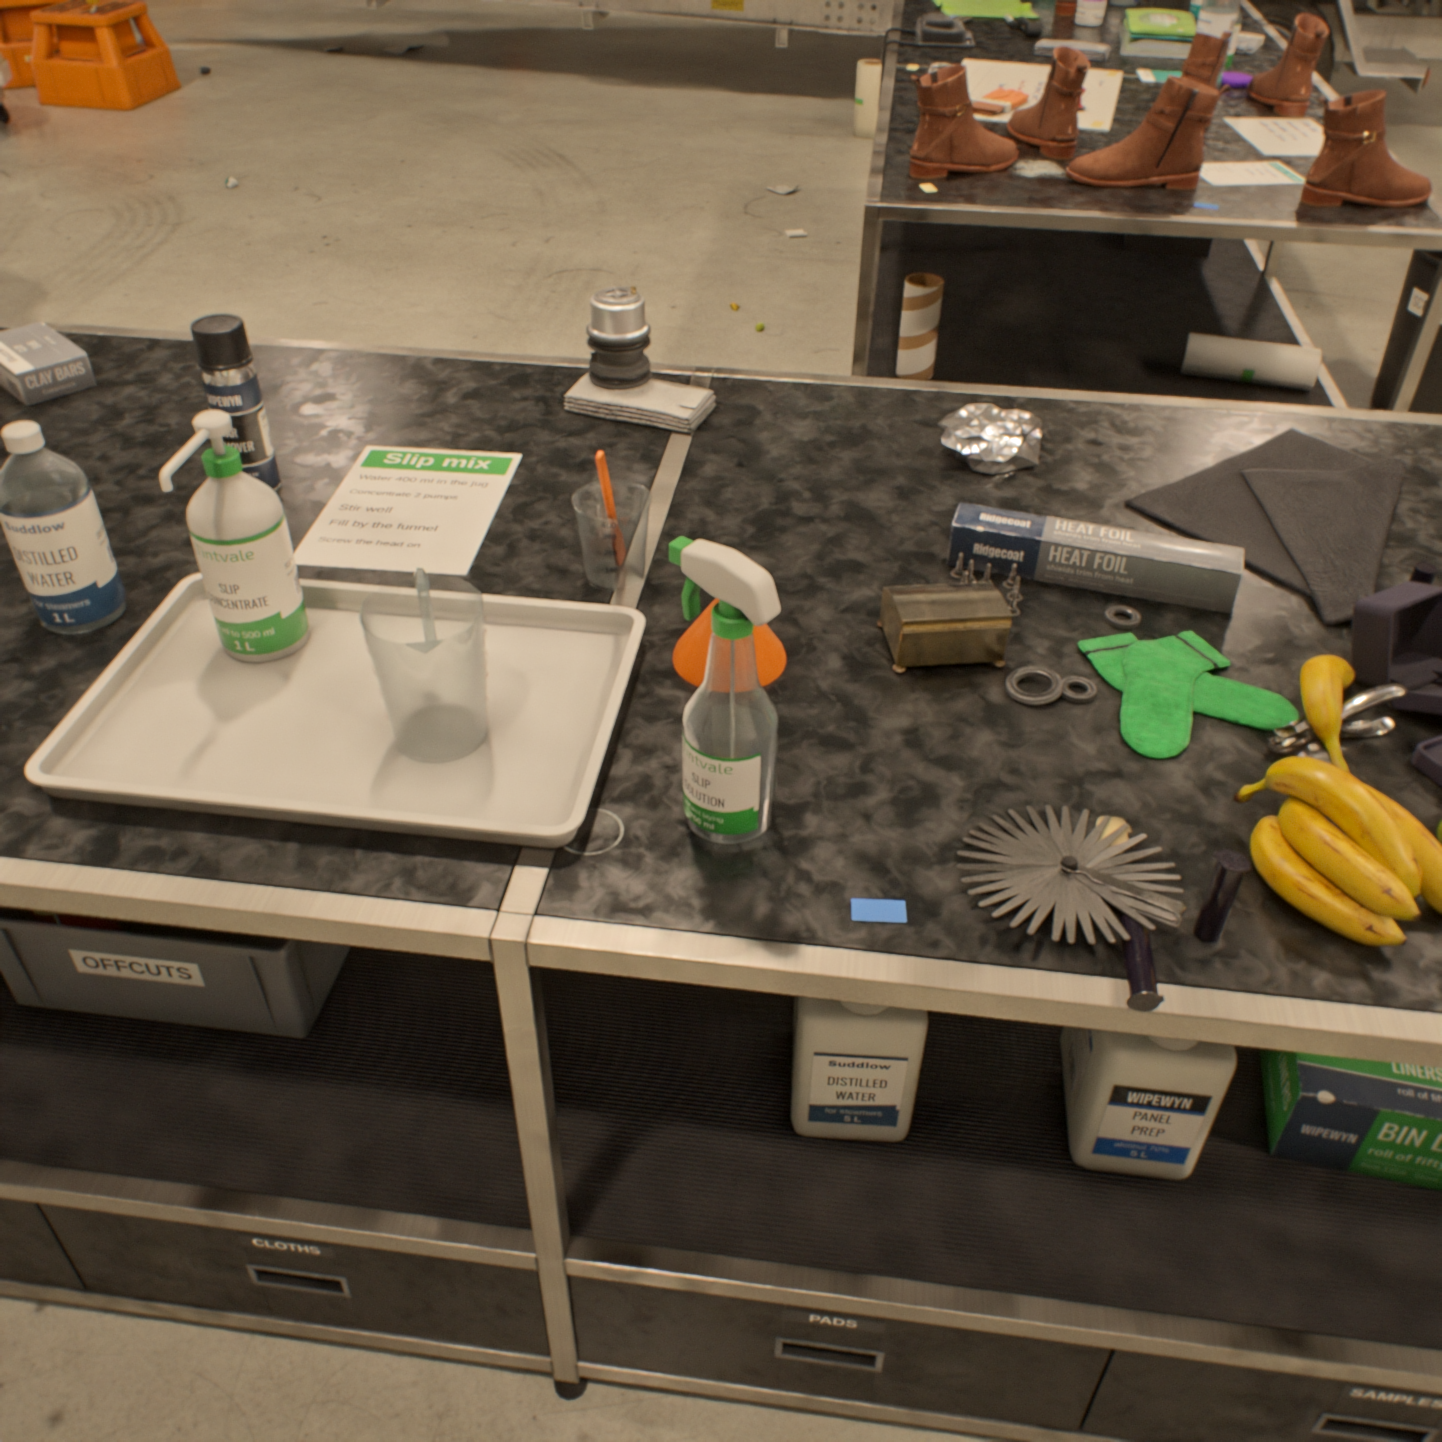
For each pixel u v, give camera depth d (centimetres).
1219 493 165.3
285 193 519.1
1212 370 309.5
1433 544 156.9
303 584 142.0
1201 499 164.1
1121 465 171.9
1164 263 376.3
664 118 614.4
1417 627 135.7
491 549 153.4
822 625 141.9
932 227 398.5
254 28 758.6
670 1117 151.0
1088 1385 139.7
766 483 166.8
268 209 503.4
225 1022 159.0
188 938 170.9
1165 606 145.7
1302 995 102.6
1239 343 307.1
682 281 448.5
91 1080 154.0
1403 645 136.5
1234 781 122.5
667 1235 139.6
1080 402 186.8
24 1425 153.9
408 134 587.8
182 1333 162.7
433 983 166.1
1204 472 169.5
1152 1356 134.2
